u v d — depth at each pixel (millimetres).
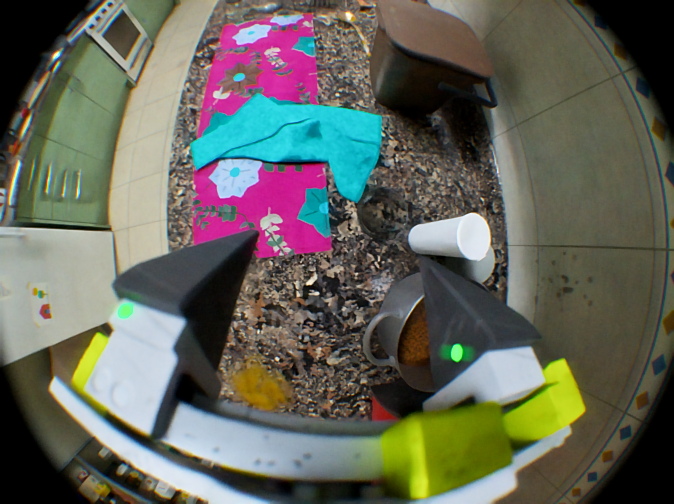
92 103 570
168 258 55
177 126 294
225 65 295
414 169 346
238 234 85
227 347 323
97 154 781
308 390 342
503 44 183
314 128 300
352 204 337
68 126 436
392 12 169
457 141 354
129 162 1026
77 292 636
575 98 114
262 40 300
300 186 326
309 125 291
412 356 354
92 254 793
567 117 142
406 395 310
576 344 165
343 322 343
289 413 340
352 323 345
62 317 483
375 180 339
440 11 177
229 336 323
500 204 323
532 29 110
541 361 227
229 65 297
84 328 641
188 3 909
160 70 990
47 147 320
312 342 339
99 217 933
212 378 55
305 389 341
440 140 350
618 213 103
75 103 416
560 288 207
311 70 317
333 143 298
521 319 56
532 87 177
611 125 77
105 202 986
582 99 104
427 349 357
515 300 304
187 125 297
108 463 505
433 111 332
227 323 67
